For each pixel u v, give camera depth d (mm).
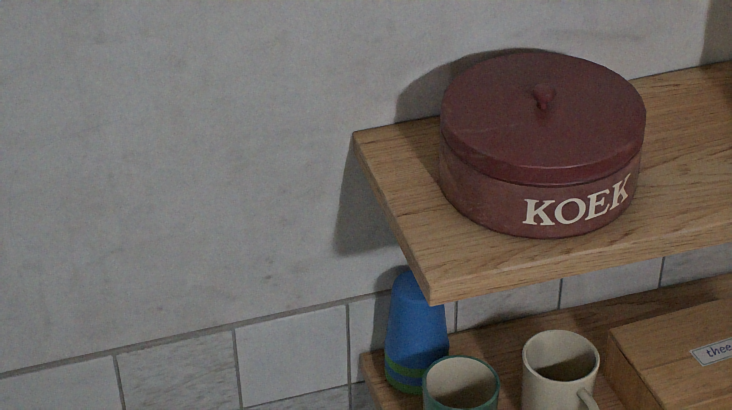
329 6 1250
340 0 1250
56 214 1310
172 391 1496
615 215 1220
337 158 1366
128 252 1365
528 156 1165
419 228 1223
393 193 1265
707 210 1234
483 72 1272
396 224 1238
